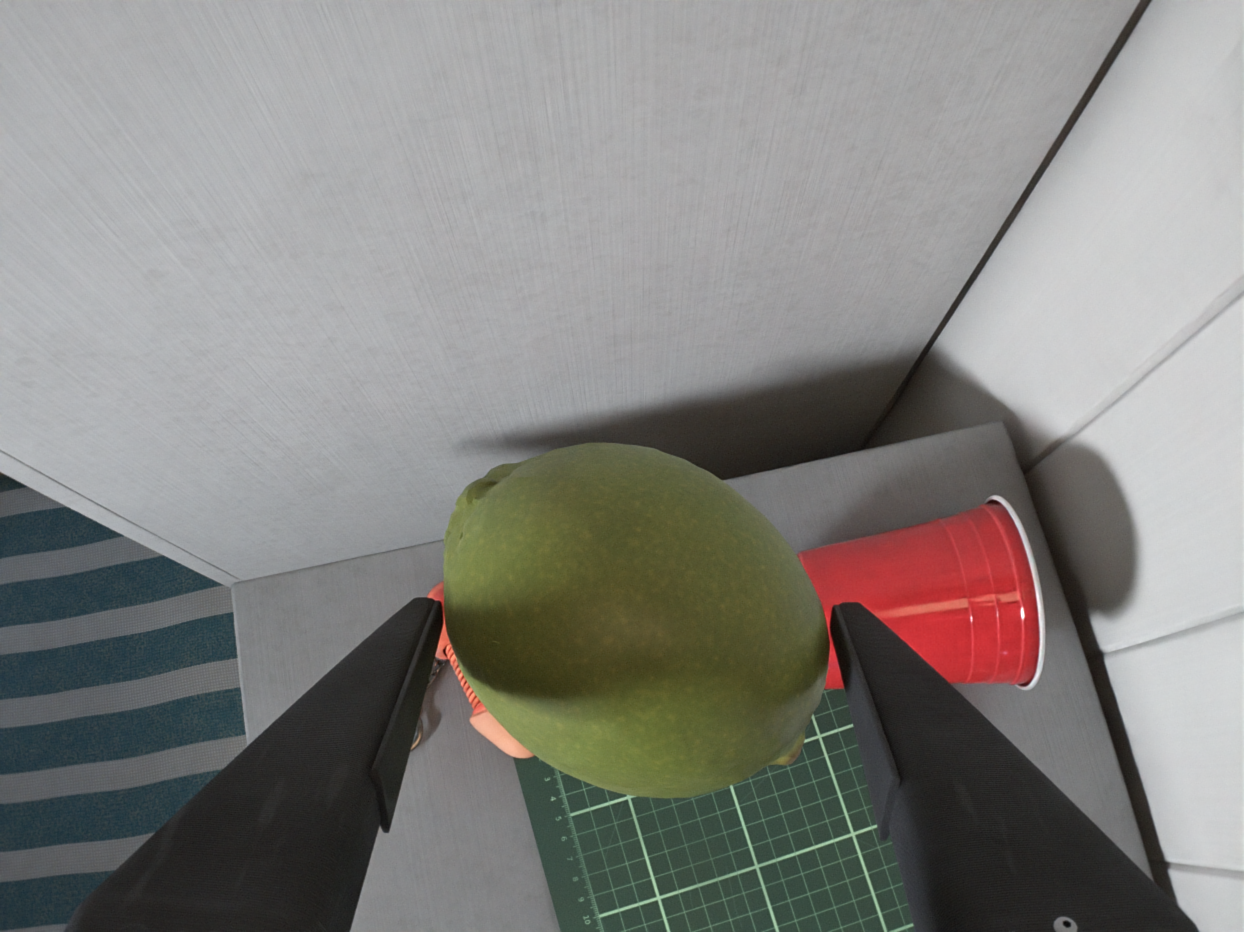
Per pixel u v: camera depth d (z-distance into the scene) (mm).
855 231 454
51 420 456
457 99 312
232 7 255
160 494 577
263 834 112
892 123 375
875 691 141
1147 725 448
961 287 540
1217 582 374
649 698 138
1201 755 405
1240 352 335
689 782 147
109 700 1313
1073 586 502
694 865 449
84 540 1393
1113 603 463
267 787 120
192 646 1337
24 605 1362
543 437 626
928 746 128
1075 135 410
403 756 138
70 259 342
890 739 131
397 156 333
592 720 140
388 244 383
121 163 302
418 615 161
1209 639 386
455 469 647
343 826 116
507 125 330
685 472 157
